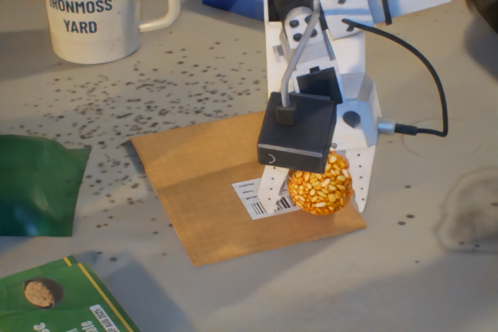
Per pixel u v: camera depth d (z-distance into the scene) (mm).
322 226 1043
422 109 1182
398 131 993
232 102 1205
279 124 913
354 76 993
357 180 1018
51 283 987
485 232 1034
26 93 1234
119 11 1251
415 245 1026
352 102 970
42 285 985
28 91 1236
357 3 932
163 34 1313
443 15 1319
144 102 1212
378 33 936
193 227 1050
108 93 1227
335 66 947
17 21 1348
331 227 1042
